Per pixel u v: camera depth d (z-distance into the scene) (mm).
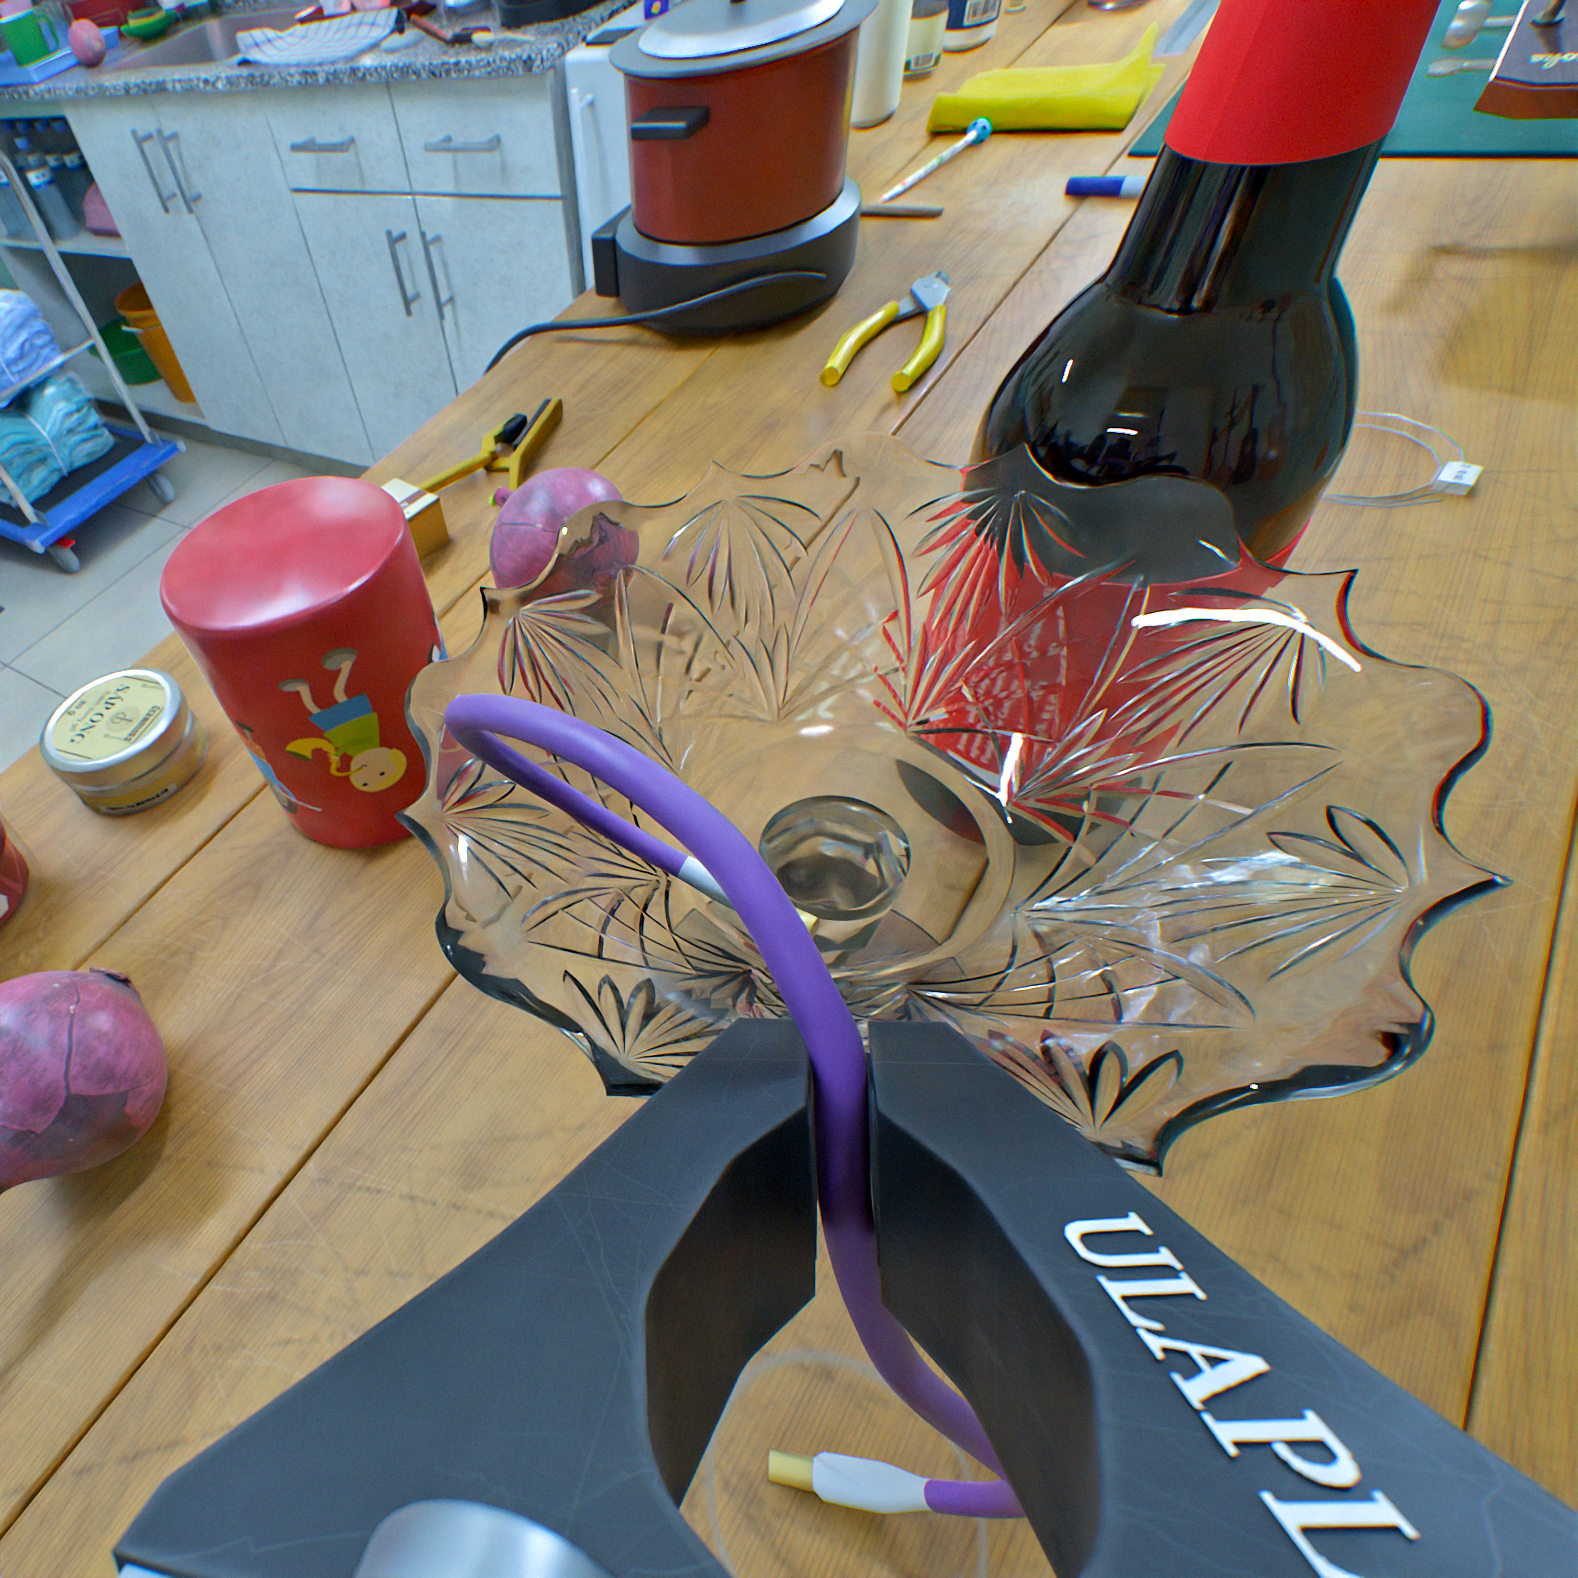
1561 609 345
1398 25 160
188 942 379
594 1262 75
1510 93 435
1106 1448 54
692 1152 88
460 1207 290
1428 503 391
